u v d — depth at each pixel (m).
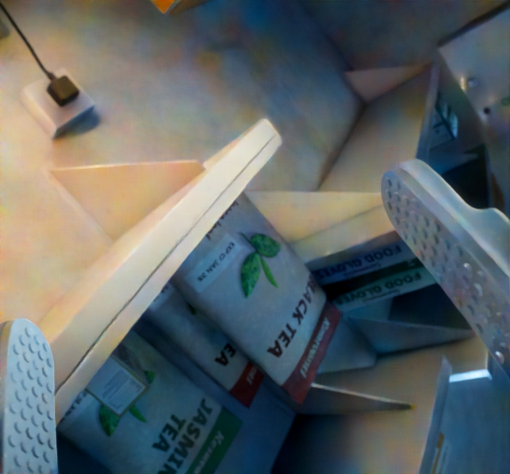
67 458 0.408
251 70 0.910
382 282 0.658
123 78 0.646
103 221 0.513
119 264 0.259
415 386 0.527
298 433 0.611
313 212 0.687
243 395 0.507
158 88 0.695
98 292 0.242
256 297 0.406
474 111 1.241
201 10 0.861
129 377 0.272
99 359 0.228
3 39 0.503
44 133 0.519
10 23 0.517
